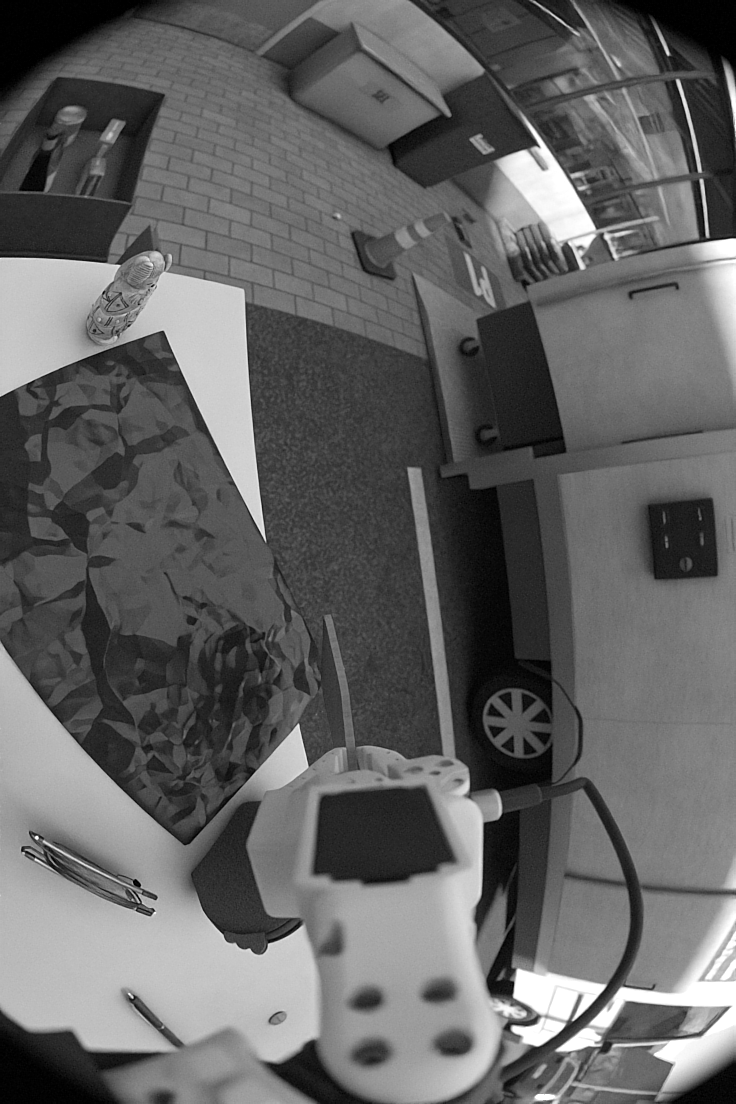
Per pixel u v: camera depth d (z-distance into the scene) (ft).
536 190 9.363
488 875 7.758
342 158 5.487
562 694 5.666
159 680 0.798
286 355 4.587
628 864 0.308
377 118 5.307
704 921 3.804
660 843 4.660
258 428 4.287
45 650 0.617
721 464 3.886
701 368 4.039
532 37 6.300
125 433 0.763
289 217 4.596
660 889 4.578
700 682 4.329
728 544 3.960
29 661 0.588
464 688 7.058
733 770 3.962
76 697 0.654
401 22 3.149
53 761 0.595
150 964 0.605
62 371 0.642
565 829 5.757
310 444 4.828
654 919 4.457
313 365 4.904
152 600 0.803
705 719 4.281
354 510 5.319
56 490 0.651
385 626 5.626
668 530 4.316
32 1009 0.293
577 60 6.000
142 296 0.601
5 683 0.547
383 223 6.252
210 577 0.912
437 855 0.203
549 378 6.202
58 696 0.624
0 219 1.348
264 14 2.477
